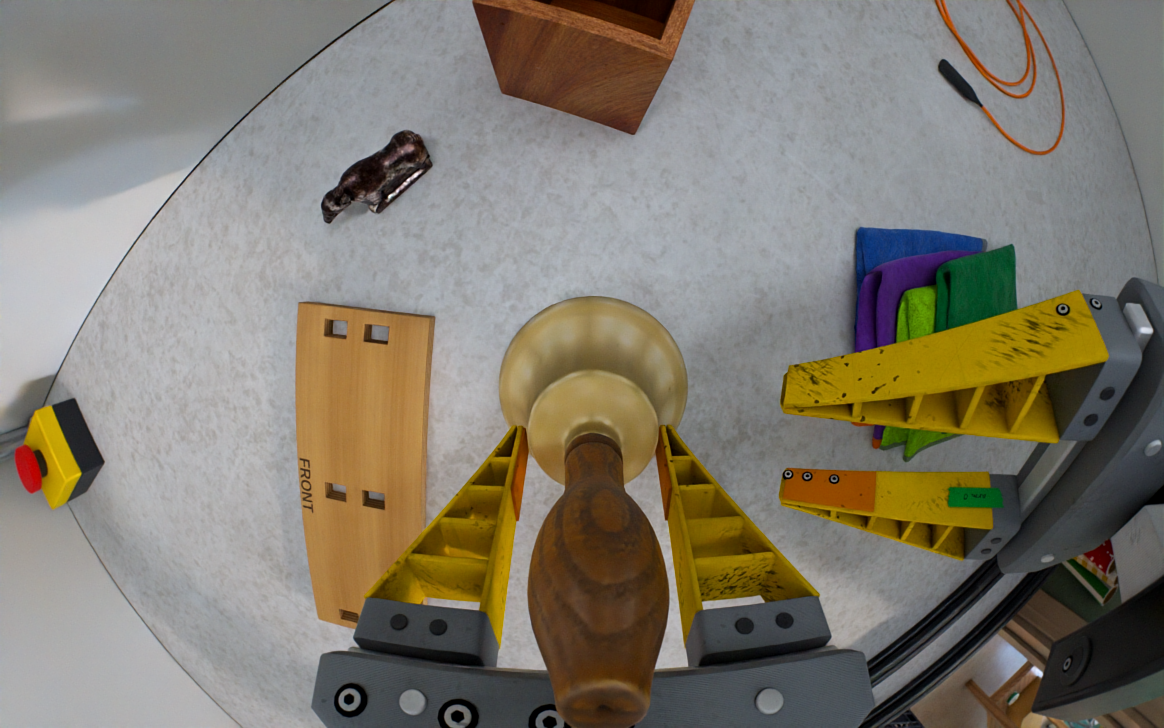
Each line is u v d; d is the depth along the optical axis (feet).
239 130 0.745
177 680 0.854
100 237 0.617
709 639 0.305
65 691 0.403
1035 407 0.291
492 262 0.835
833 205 0.870
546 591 0.223
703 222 0.855
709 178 0.844
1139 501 0.228
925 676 1.089
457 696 0.241
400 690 0.239
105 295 0.750
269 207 0.779
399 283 0.826
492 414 0.873
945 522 0.405
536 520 0.910
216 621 0.893
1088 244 0.952
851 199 0.871
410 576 0.377
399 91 0.773
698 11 0.793
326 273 0.810
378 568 0.859
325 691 0.231
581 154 0.820
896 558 1.011
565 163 0.821
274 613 0.900
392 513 0.844
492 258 0.834
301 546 0.880
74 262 0.581
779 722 0.222
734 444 0.920
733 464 0.926
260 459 0.846
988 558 0.423
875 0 0.808
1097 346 0.207
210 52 0.514
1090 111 0.894
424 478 0.864
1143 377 0.192
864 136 0.854
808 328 0.900
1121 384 0.201
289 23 0.603
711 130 0.831
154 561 0.854
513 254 0.836
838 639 1.035
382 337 0.837
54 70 0.244
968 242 0.877
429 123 0.788
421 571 0.378
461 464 0.882
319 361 0.793
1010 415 0.289
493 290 0.842
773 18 0.804
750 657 0.304
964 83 0.822
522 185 0.820
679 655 0.991
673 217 0.850
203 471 0.837
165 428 0.814
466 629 0.310
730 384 0.902
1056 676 0.262
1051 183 0.911
